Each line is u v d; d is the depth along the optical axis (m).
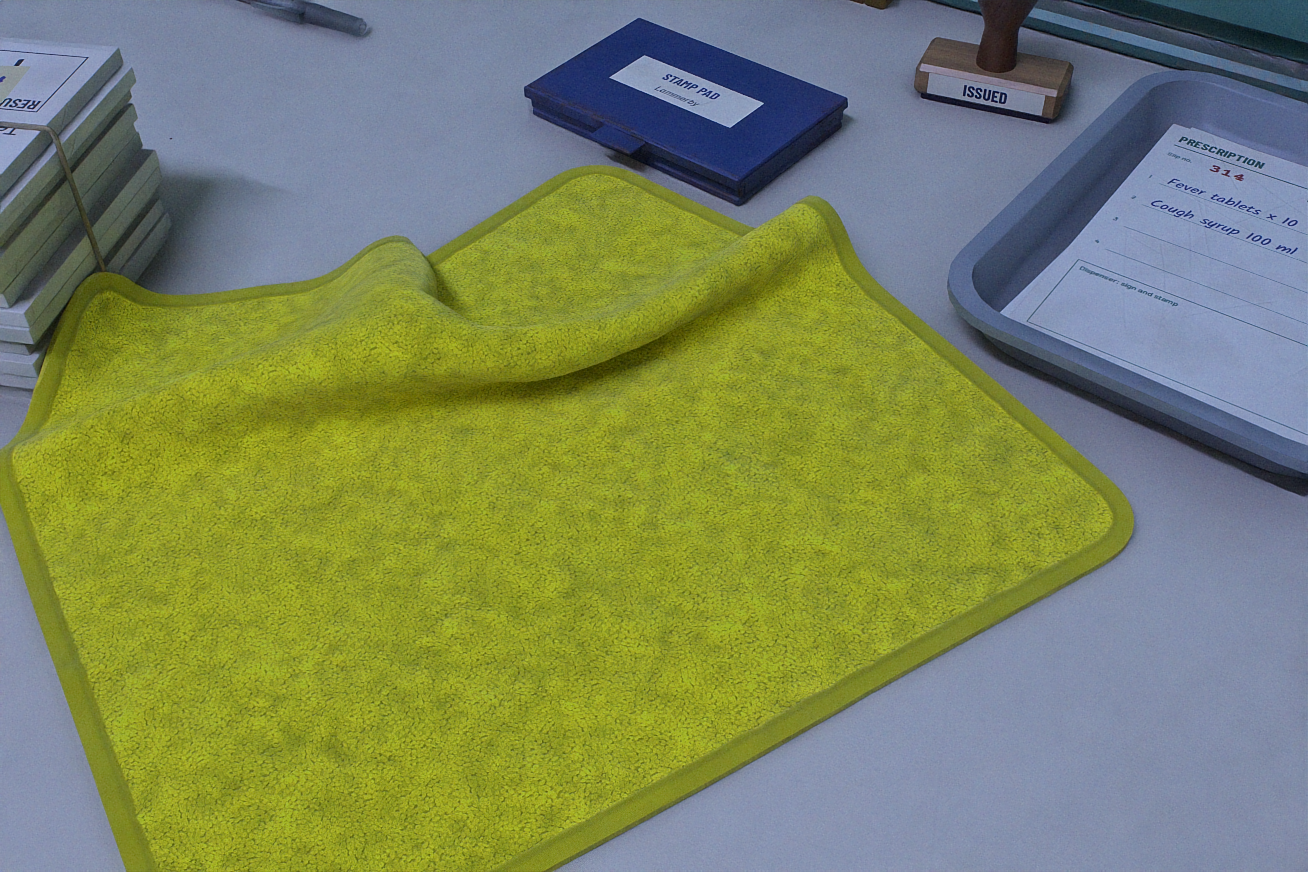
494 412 0.434
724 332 0.458
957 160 0.533
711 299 0.444
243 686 0.362
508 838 0.330
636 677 0.362
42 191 0.427
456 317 0.413
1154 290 0.462
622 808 0.335
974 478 0.410
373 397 0.421
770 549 0.392
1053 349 0.421
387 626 0.375
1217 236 0.482
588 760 0.345
